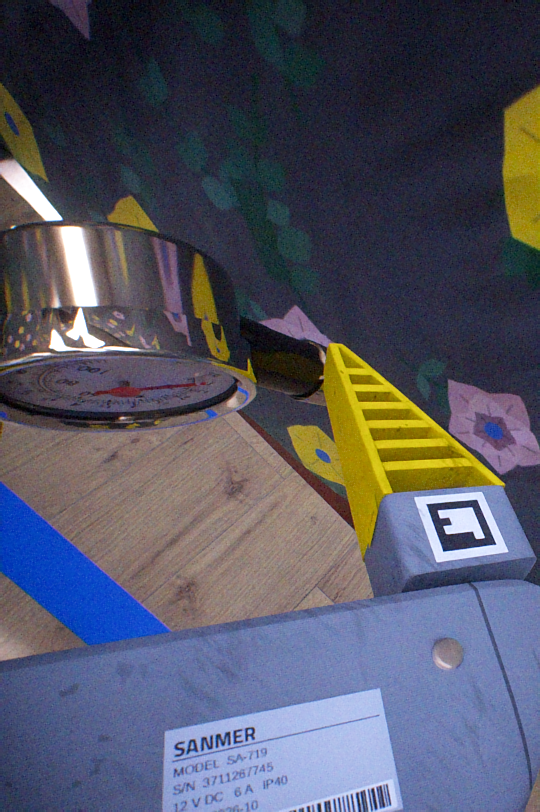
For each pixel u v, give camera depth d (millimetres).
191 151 254
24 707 74
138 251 108
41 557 315
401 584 119
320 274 263
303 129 212
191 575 353
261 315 309
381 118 194
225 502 377
